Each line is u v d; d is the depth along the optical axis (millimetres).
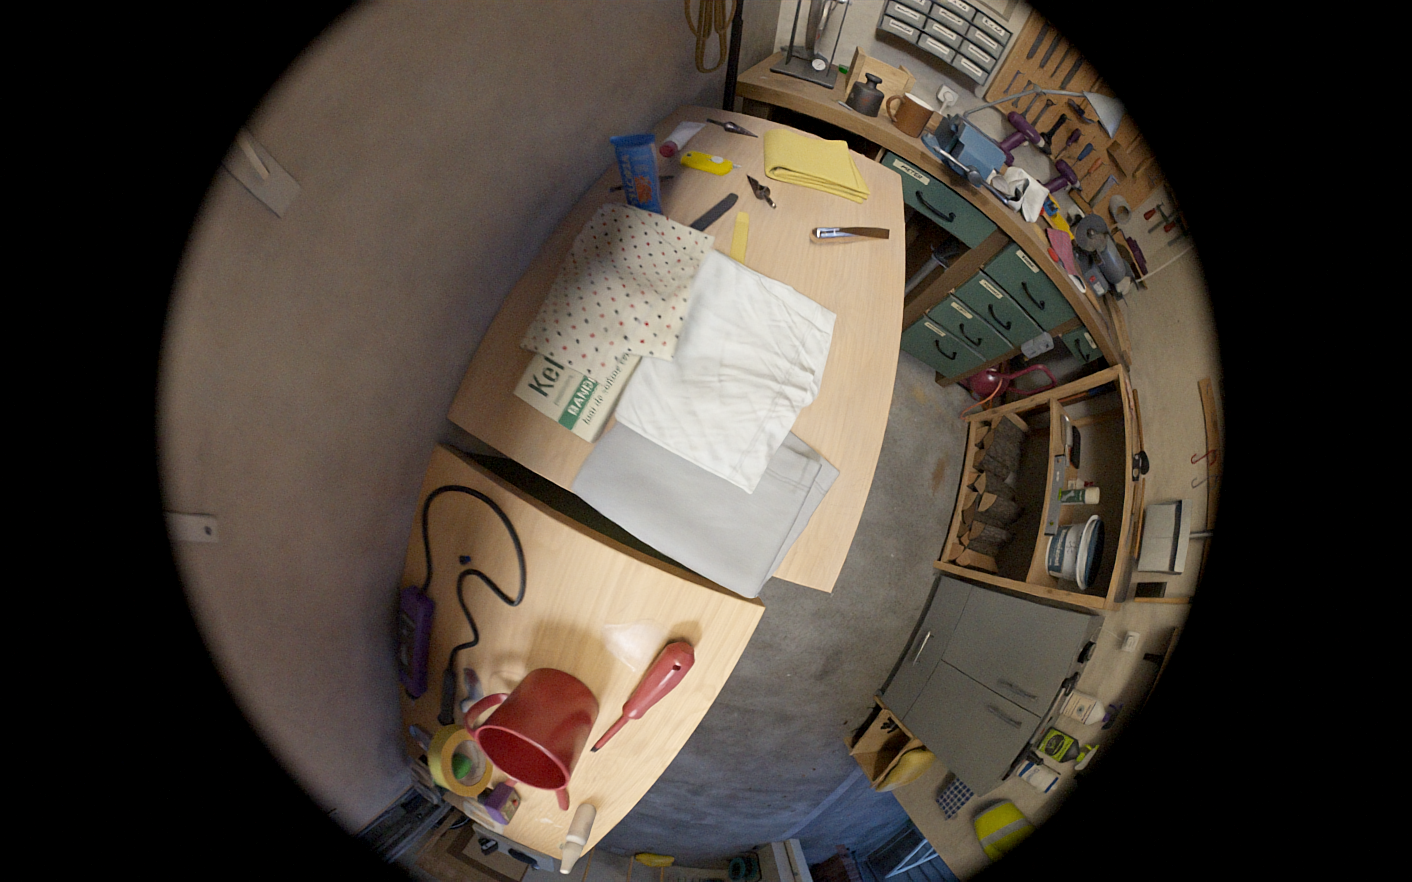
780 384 240
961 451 1134
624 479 232
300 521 92
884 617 999
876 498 1103
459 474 242
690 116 348
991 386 948
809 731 884
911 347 1054
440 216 155
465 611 211
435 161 119
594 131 252
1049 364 821
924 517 1081
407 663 173
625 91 241
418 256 155
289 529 79
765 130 340
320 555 109
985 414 1019
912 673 780
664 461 237
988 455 987
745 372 242
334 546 127
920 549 1054
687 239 276
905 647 950
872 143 528
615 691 205
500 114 138
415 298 171
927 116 299
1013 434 927
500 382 259
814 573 227
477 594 220
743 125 342
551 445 248
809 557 230
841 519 235
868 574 1043
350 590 140
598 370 228
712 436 225
